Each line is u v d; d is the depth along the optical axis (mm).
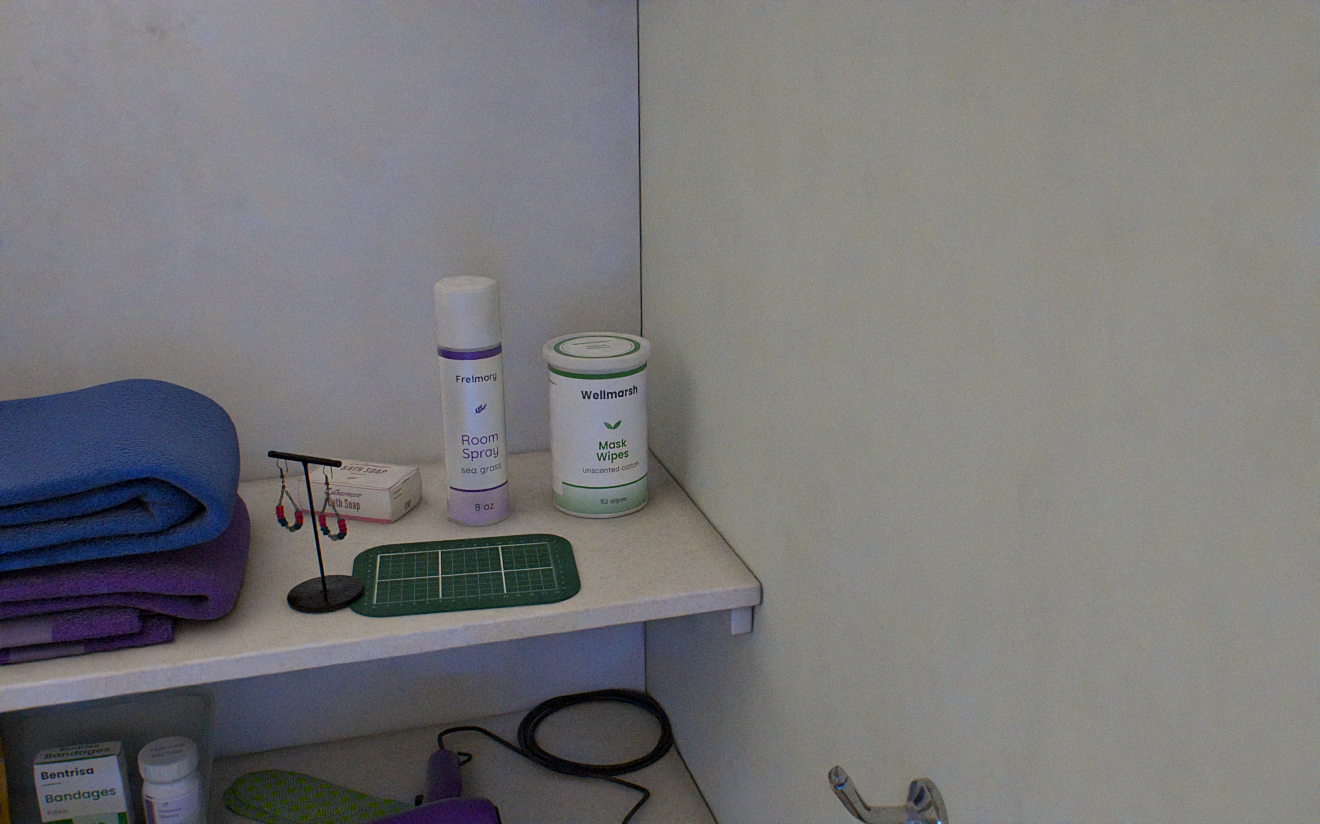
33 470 926
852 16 789
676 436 1251
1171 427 535
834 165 835
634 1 1231
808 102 866
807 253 892
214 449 1013
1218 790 529
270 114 1169
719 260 1076
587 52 1233
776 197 938
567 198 1270
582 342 1175
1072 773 633
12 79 1101
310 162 1191
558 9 1214
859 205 804
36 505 911
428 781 1235
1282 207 464
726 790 1202
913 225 738
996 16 634
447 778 1226
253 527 1152
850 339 837
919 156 723
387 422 1286
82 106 1123
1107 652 595
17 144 1117
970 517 706
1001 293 654
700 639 1238
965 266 686
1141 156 537
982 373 679
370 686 1368
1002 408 663
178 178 1163
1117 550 580
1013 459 658
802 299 909
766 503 1021
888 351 785
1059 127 592
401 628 972
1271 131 466
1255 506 492
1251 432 491
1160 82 522
